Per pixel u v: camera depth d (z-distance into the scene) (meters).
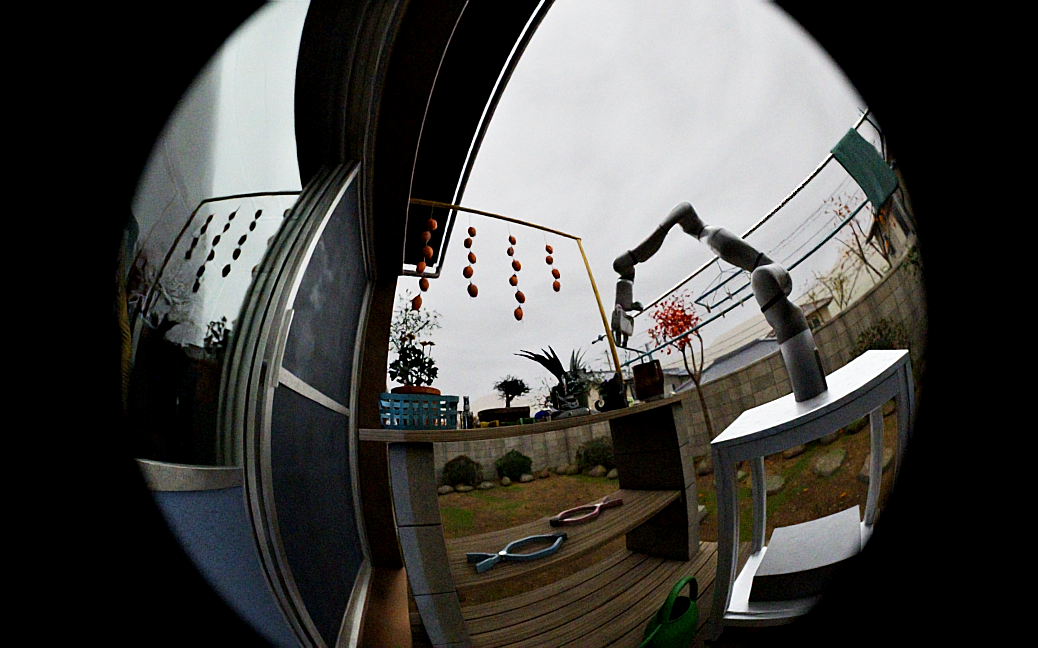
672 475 0.752
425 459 0.445
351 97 0.469
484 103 1.135
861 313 0.848
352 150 0.678
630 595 0.450
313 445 0.542
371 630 0.225
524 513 2.545
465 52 0.746
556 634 0.321
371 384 1.188
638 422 0.975
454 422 0.576
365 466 0.972
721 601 0.147
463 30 0.613
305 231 0.509
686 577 0.283
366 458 0.995
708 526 1.037
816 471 0.652
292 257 0.463
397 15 0.252
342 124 0.530
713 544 0.543
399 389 0.697
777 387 2.060
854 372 0.148
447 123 1.155
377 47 0.340
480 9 0.500
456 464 4.323
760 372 2.357
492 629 0.363
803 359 0.269
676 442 0.777
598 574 0.664
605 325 1.454
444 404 0.658
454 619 0.254
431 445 0.465
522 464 4.993
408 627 0.306
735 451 0.305
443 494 3.759
